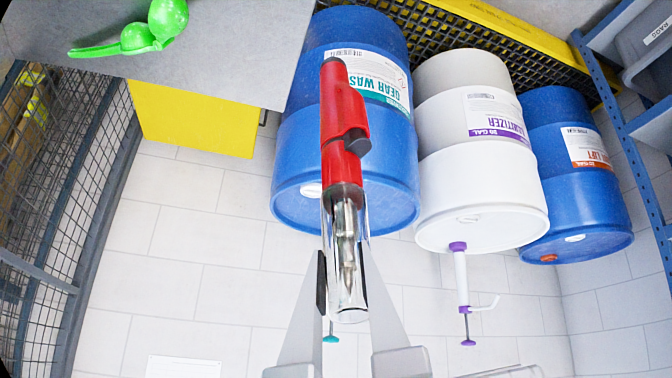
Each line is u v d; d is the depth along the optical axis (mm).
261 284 1225
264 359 1119
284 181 925
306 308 139
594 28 1261
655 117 988
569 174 1261
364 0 1307
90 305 1001
